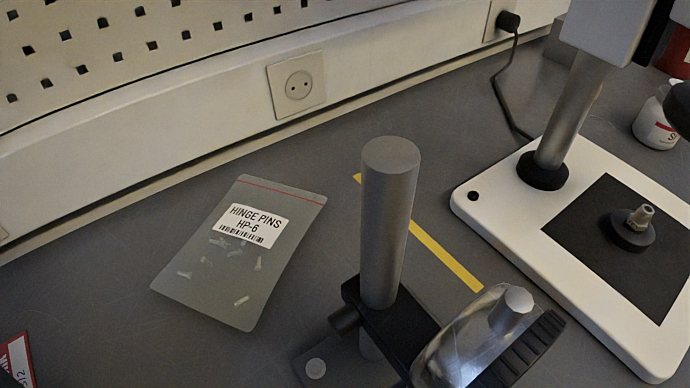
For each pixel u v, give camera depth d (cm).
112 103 34.4
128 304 32.2
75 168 34.6
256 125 45.4
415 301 20.0
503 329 10.7
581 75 30.5
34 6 26.8
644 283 30.3
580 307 29.3
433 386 11.6
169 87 36.1
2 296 32.2
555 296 31.2
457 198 38.5
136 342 29.6
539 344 10.5
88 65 32.9
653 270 31.2
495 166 42.0
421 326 19.0
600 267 31.8
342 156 46.7
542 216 36.5
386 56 51.3
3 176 30.2
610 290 30.2
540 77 60.9
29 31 27.7
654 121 44.8
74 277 34.2
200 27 37.5
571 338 29.1
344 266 35.0
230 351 29.3
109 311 31.7
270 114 45.6
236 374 27.9
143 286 33.6
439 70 63.9
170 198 41.9
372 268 16.7
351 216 39.4
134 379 27.4
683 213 36.1
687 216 35.7
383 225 14.0
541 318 11.4
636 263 31.9
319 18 45.4
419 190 42.0
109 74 34.7
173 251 36.5
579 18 27.0
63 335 29.8
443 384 11.3
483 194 38.9
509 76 61.0
